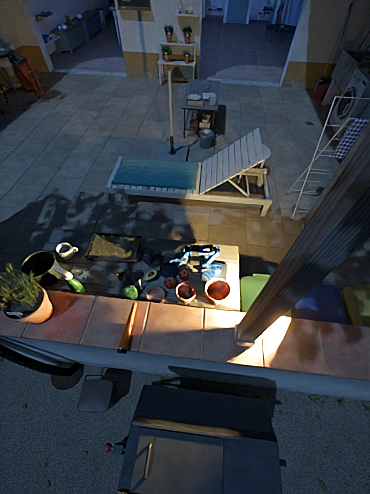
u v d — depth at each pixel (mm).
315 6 4184
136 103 4641
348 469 1544
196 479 830
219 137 3945
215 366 1234
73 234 1571
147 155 3599
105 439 1611
